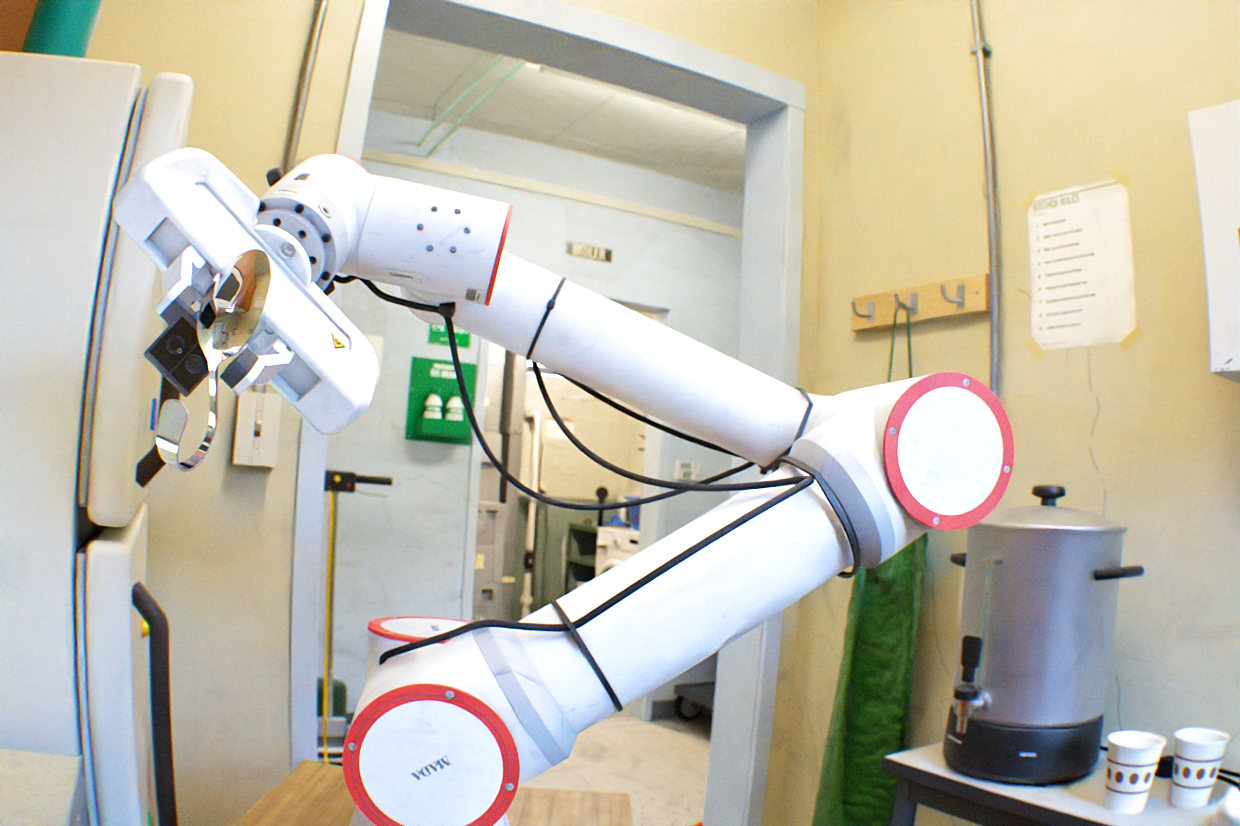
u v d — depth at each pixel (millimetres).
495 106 3652
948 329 1584
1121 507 1220
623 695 585
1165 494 1150
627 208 4286
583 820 830
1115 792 873
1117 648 1189
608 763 3500
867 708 1587
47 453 627
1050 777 988
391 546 3680
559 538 6585
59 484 631
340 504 3580
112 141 656
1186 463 1121
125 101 661
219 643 1302
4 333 609
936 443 616
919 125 1674
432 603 3757
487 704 547
